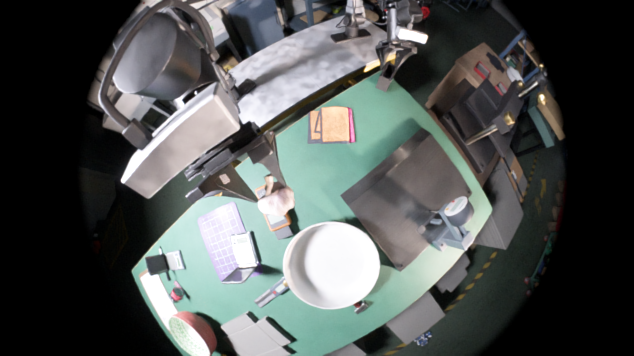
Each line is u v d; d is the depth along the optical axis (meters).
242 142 0.129
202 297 0.393
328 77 0.595
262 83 0.607
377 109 0.508
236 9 0.946
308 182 0.468
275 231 0.418
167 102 1.435
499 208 0.677
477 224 0.405
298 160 0.483
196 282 0.406
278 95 0.587
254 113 0.576
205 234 0.442
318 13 1.526
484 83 0.521
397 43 0.369
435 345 0.847
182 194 1.325
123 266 1.122
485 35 1.783
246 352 0.322
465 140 0.585
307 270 0.406
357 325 0.363
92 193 0.833
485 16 2.083
